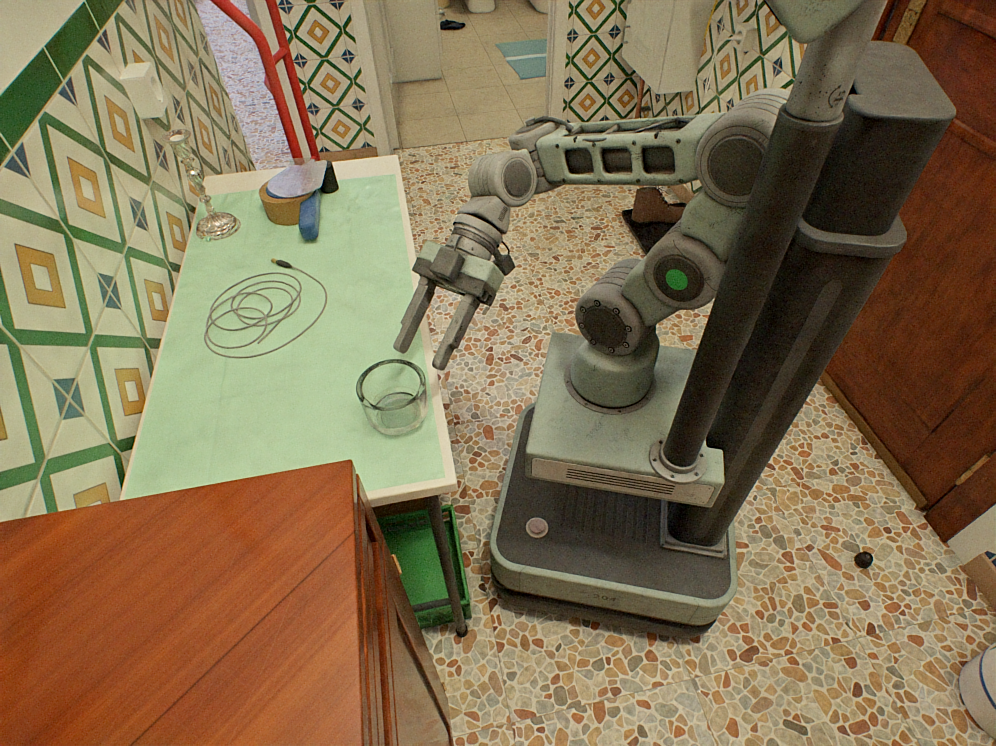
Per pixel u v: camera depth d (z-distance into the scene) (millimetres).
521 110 3144
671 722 1206
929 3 1266
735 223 649
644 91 2715
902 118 528
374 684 419
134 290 860
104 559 442
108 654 396
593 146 704
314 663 390
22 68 680
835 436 1683
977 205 1232
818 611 1353
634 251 2291
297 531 455
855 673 1264
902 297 1463
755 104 584
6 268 597
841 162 576
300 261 1018
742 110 579
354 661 391
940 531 1461
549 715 1218
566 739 1189
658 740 1185
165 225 1010
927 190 1342
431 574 1420
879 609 1354
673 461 868
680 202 2522
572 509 1251
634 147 672
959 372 1346
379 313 924
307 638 401
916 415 1488
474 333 1993
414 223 2444
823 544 1463
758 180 538
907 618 1339
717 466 894
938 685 1245
